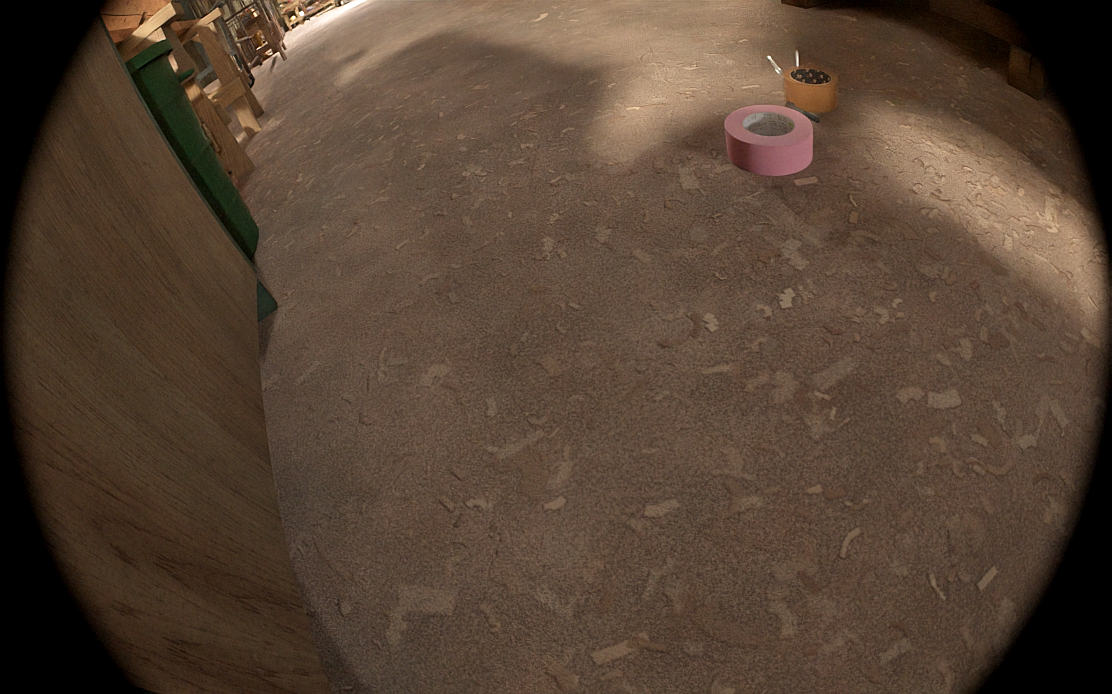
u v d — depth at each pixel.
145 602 0.168
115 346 0.266
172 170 0.513
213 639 0.203
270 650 0.249
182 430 0.314
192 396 0.356
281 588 0.318
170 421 0.302
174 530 0.237
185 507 0.264
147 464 0.246
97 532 0.162
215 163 0.818
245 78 1.921
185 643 0.177
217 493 0.316
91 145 0.300
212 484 0.317
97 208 0.294
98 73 0.330
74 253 0.242
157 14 0.748
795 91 0.705
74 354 0.210
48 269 0.202
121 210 0.341
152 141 0.467
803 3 1.097
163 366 0.329
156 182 0.448
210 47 1.546
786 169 0.614
